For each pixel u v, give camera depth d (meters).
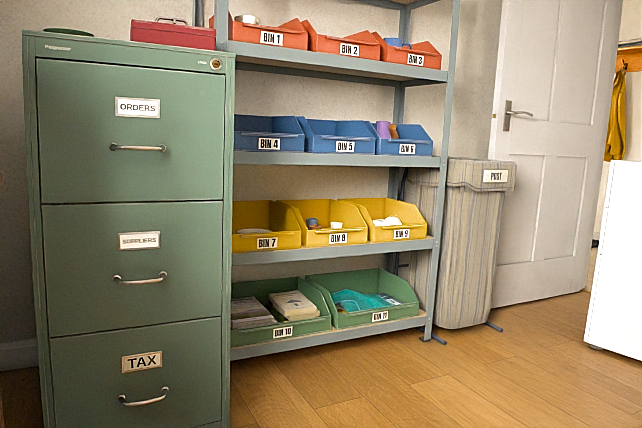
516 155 2.348
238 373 1.673
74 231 1.060
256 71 1.818
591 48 2.490
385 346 1.952
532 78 2.313
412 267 2.207
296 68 1.892
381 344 1.969
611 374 1.776
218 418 1.310
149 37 1.196
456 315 2.035
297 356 1.826
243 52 1.443
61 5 1.502
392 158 1.770
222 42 1.404
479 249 2.020
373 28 2.054
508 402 1.559
